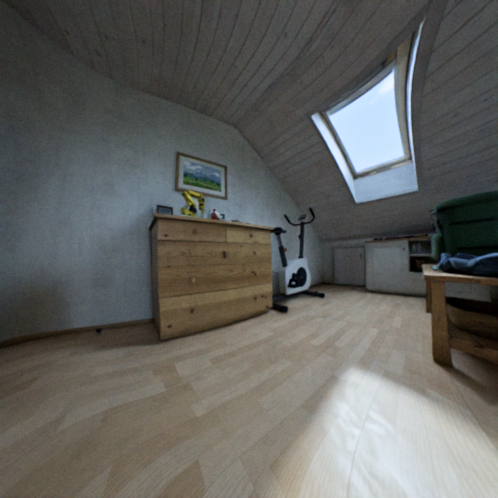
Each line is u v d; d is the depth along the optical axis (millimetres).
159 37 975
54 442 392
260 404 538
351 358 750
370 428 391
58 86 1018
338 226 2602
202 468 329
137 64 1114
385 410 436
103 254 1211
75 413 456
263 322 1386
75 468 344
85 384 580
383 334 929
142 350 922
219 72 1240
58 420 439
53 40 1027
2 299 846
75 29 974
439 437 386
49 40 1024
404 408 439
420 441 373
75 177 1085
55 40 1025
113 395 543
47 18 964
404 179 1523
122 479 319
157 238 1039
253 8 875
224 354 910
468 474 346
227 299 1299
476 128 1020
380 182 1759
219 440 398
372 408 446
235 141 2027
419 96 988
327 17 920
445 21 847
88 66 1117
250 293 1435
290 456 345
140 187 1387
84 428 414
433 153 1164
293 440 384
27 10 960
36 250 940
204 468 329
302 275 2134
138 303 1349
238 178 2026
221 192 1859
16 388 563
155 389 608
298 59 1108
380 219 2029
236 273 1358
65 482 330
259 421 462
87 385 576
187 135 1651
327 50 1014
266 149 2124
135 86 1292
